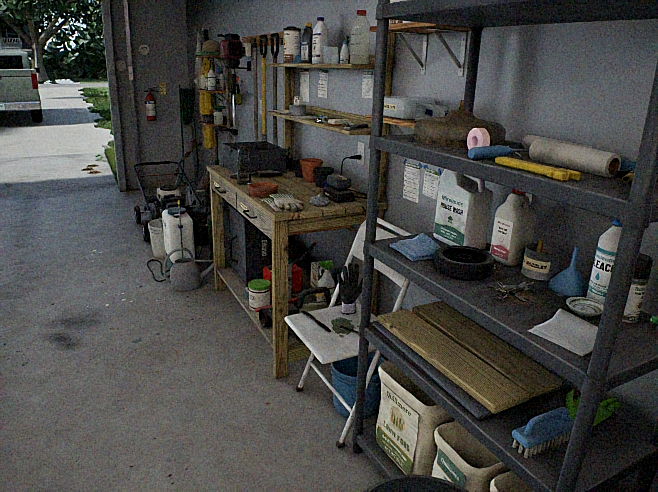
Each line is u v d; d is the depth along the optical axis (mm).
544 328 1175
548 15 1237
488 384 1446
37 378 2455
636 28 1281
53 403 2278
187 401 2339
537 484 1160
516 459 1223
